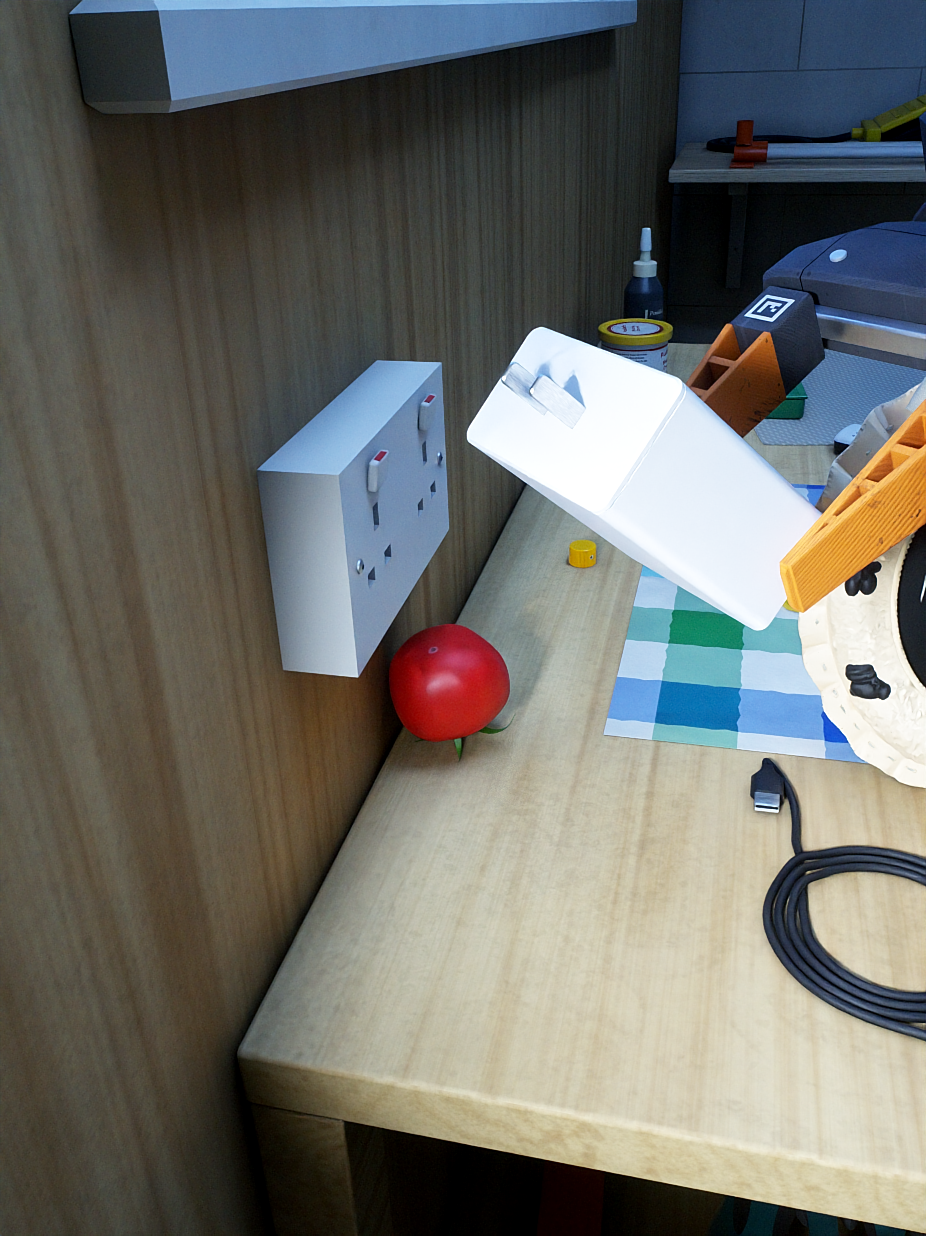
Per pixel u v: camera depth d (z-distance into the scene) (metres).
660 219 2.047
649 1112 0.398
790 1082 0.407
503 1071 0.416
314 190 0.440
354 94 0.473
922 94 2.105
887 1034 0.425
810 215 2.251
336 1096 0.426
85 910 0.320
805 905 0.482
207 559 0.376
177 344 0.344
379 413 0.461
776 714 0.616
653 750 0.591
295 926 0.489
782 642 0.684
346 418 0.457
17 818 0.284
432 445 0.522
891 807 0.543
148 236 0.322
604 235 1.301
